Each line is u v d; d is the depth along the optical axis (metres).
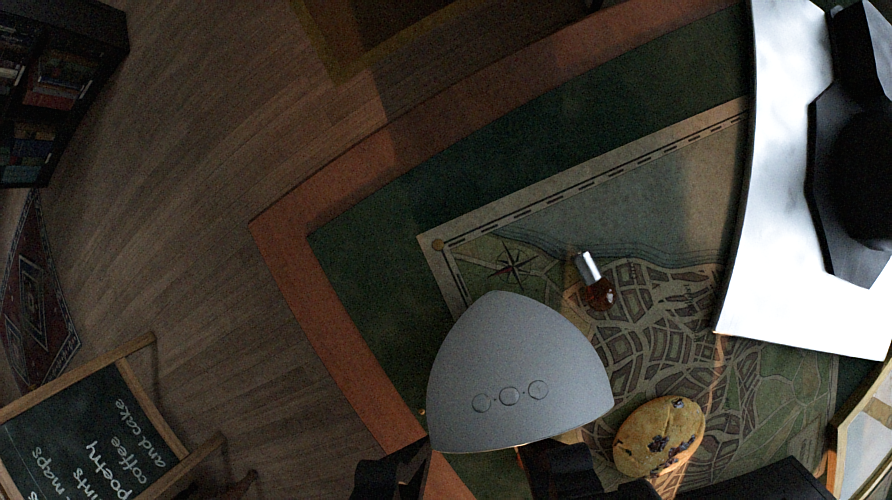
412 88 0.860
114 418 0.758
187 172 0.973
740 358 0.235
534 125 0.243
